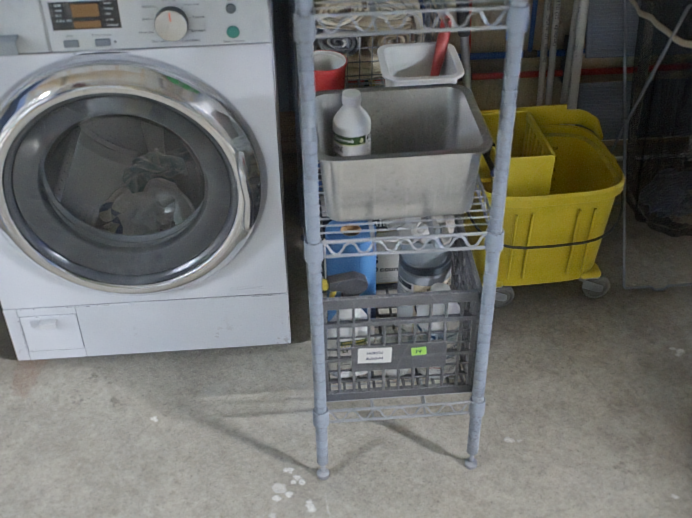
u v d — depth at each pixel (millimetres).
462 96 1822
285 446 2157
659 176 2615
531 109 2502
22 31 1838
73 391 2305
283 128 3121
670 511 2001
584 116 2521
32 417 2238
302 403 2264
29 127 1928
